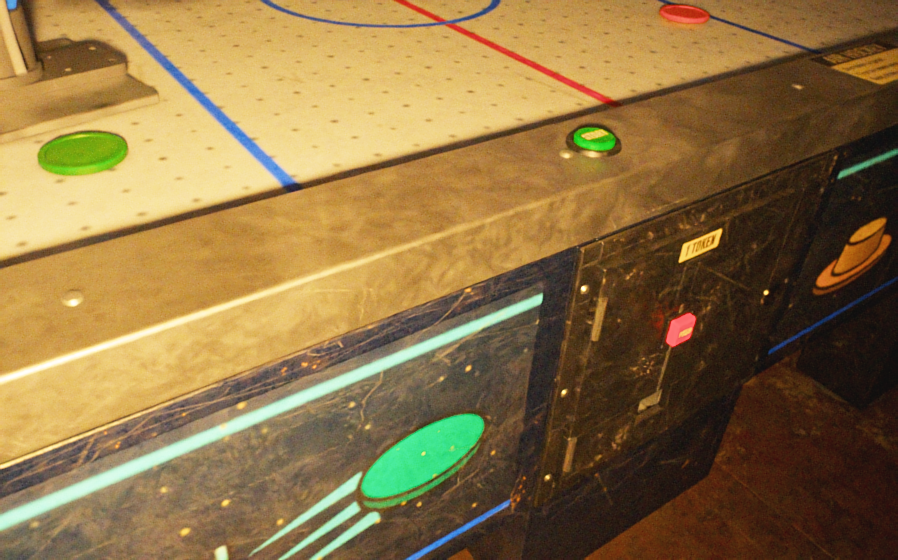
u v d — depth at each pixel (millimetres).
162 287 399
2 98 613
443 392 542
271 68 736
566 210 520
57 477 382
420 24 880
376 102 679
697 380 774
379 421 515
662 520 1249
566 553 835
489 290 514
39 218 489
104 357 363
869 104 713
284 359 434
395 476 560
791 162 680
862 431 1444
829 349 1495
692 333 710
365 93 695
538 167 539
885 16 1018
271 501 490
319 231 453
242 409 434
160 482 425
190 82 696
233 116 637
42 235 473
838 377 1497
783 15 995
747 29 932
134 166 555
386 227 460
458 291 497
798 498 1302
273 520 501
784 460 1372
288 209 472
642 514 915
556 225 521
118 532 425
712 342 748
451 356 526
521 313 549
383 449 534
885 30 960
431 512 617
